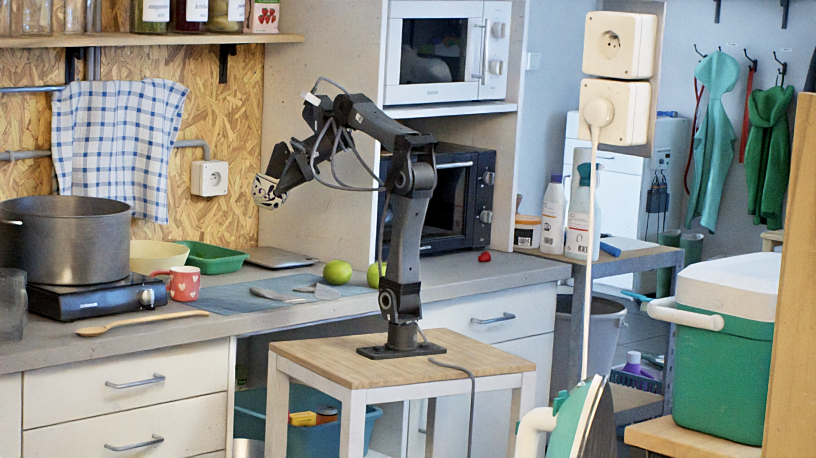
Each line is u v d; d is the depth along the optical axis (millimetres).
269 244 4679
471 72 4576
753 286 2998
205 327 3801
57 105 4134
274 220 4653
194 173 4498
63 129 4141
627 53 2362
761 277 3031
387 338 3794
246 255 4347
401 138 3672
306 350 3787
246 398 4503
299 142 3868
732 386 3052
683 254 4960
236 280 4264
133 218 4407
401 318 3774
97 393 3682
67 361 3560
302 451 4229
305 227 4570
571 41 8976
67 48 4170
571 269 4693
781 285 2863
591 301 4701
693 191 8608
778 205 8345
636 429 3135
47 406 3597
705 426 3106
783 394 2885
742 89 8494
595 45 2399
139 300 3862
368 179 4384
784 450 2896
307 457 4238
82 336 3636
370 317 4410
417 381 3618
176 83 4358
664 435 3104
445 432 4084
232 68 4540
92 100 4180
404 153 3667
